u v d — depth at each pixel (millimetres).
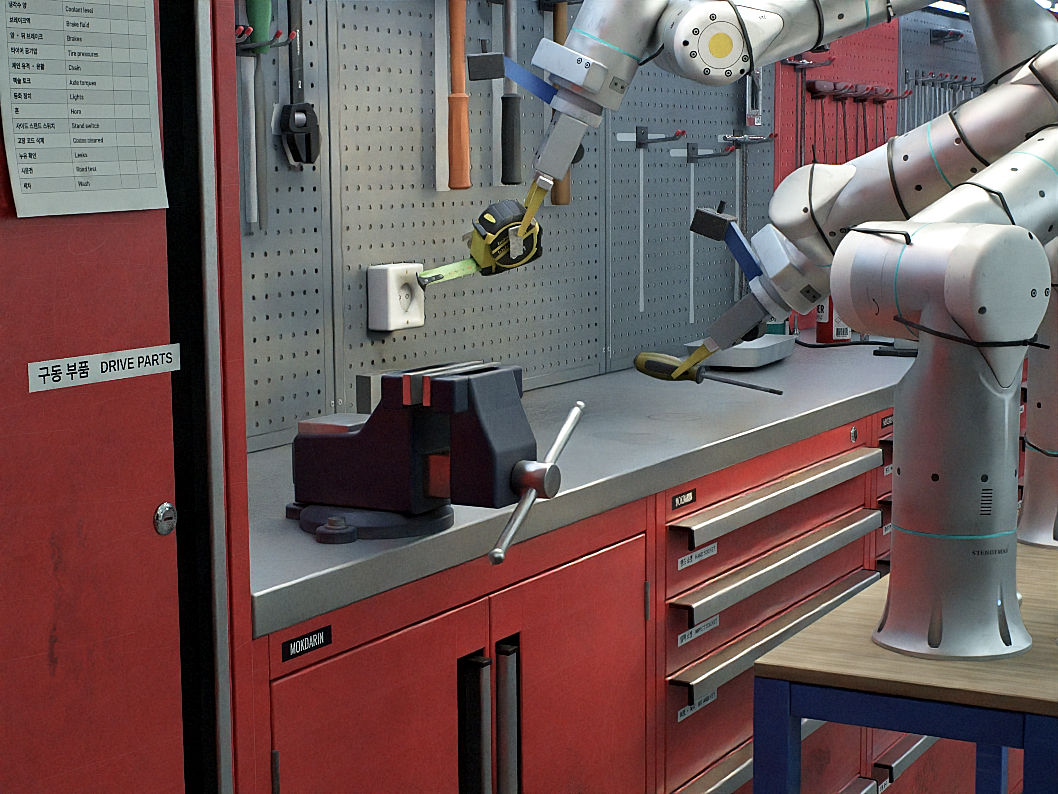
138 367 1335
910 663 1786
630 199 3036
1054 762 1668
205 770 1453
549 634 1918
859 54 3955
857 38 3938
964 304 1748
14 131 1214
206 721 1447
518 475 1654
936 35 4336
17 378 1232
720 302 3384
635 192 3051
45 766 1276
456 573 1748
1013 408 1799
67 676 1290
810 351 3334
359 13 2336
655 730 2164
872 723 1750
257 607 1475
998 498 1798
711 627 2288
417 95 2463
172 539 1379
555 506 1905
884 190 2221
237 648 1456
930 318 1782
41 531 1259
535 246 2385
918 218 1887
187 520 1420
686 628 2223
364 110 2358
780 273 2422
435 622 1720
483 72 2309
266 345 2208
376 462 1696
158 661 1374
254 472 2058
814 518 2585
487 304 2654
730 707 2357
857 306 1863
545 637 1911
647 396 2705
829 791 2706
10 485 1232
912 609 1823
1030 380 2339
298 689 1537
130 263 1322
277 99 2199
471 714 1809
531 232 2366
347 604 1586
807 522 2562
